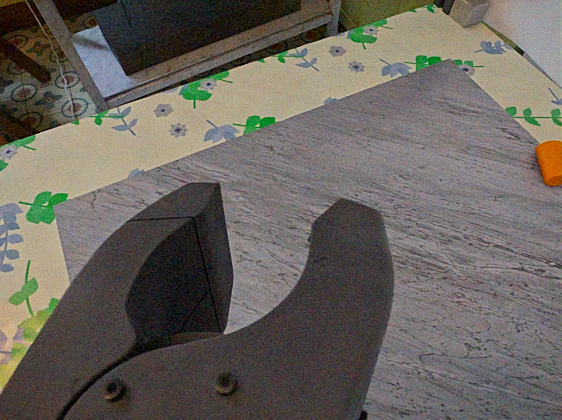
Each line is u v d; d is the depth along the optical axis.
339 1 1.612
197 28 1.453
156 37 1.406
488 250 0.414
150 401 0.073
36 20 1.946
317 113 0.515
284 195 0.451
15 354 0.366
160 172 0.469
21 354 0.366
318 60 0.569
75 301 0.092
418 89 0.536
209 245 0.137
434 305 0.385
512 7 0.562
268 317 0.087
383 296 0.093
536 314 0.379
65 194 0.455
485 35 0.595
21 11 1.886
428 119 0.508
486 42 0.586
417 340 0.368
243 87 0.542
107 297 0.093
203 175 0.466
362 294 0.093
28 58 1.662
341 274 0.099
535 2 0.532
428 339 0.368
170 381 0.076
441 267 0.404
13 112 1.664
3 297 0.394
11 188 0.460
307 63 0.566
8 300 0.392
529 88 0.536
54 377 0.077
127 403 0.073
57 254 0.417
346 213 0.128
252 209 0.442
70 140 0.497
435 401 0.342
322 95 0.533
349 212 0.128
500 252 0.412
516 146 0.484
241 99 0.530
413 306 0.384
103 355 0.081
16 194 0.456
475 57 0.569
